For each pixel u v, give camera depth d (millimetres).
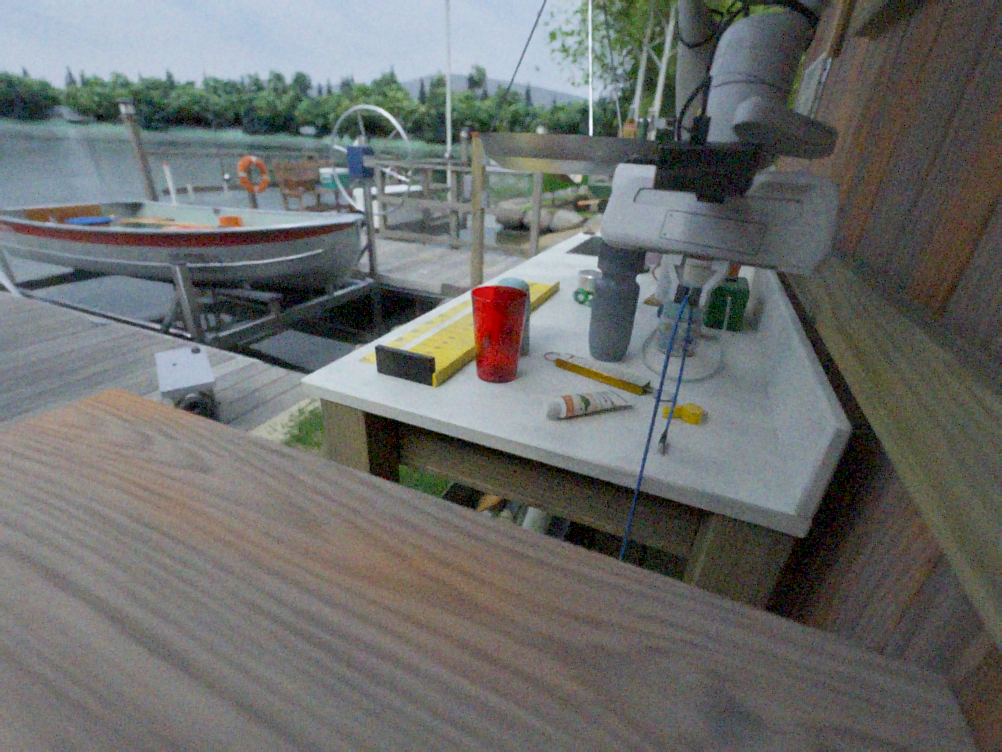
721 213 411
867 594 404
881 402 373
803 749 195
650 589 262
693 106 801
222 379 2488
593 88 29916
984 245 351
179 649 220
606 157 602
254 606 242
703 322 987
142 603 241
